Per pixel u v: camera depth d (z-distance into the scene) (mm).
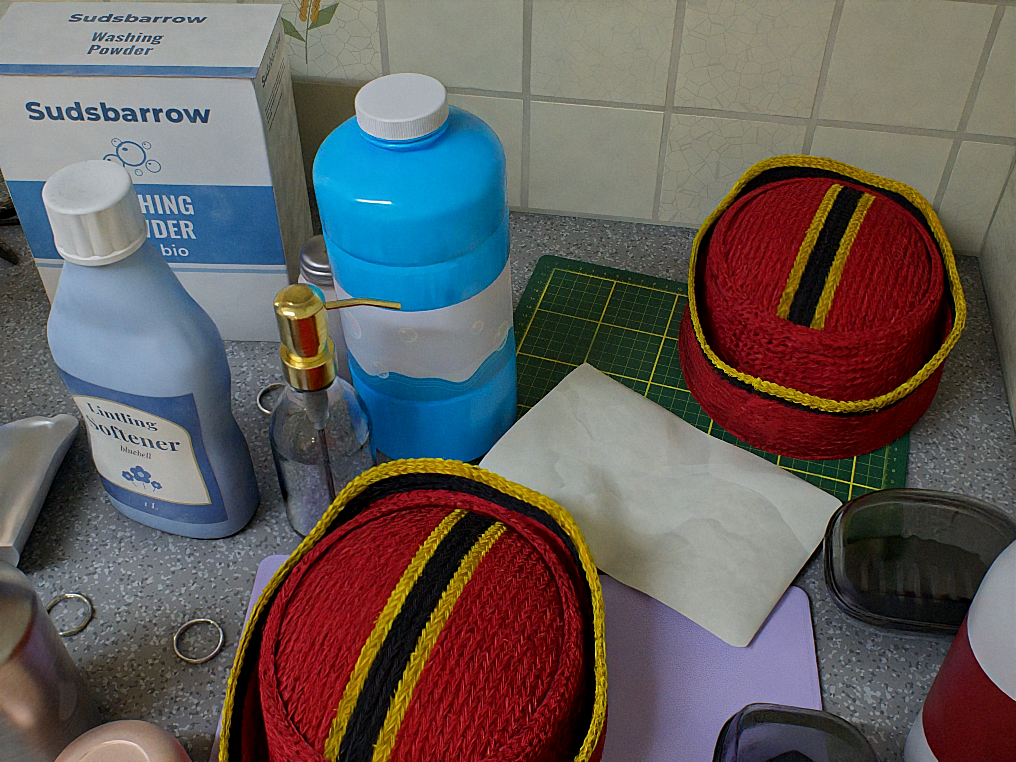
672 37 837
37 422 800
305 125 942
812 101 857
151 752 567
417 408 726
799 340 742
